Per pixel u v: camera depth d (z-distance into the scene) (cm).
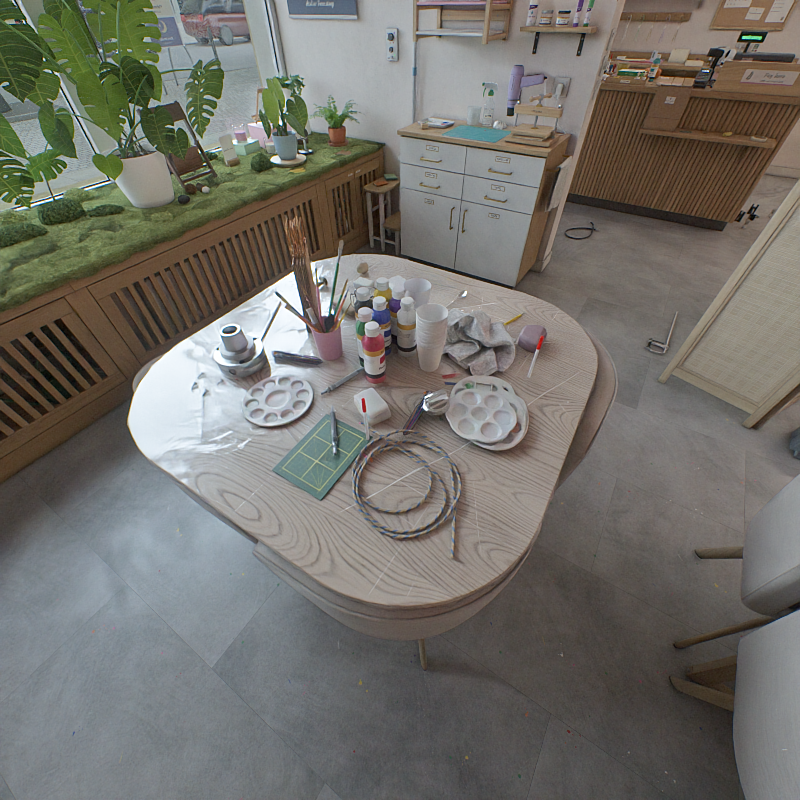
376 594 61.5
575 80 202.8
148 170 185.9
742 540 142.1
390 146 281.2
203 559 139.2
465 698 111.1
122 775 100.7
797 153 401.2
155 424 86.4
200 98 207.4
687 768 100.6
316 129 305.7
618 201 346.6
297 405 89.6
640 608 126.8
